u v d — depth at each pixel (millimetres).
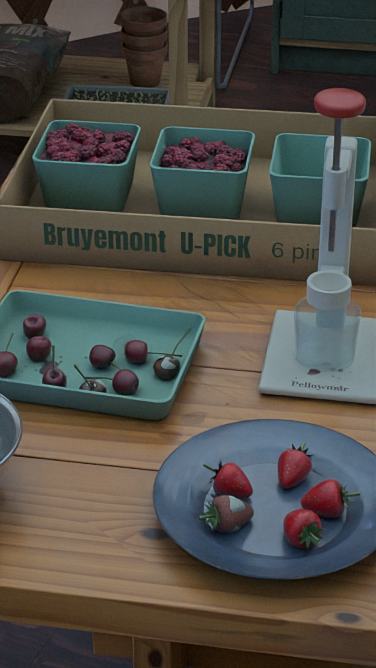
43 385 1299
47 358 1377
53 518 1190
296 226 1468
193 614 1105
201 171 1549
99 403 1297
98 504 1205
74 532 1175
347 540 1145
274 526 1171
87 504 1205
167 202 1582
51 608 1128
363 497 1189
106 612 1120
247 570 1109
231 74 3826
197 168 1571
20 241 1522
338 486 1172
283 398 1329
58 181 1583
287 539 1144
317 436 1251
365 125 1687
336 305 1314
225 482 1189
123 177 1574
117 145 1604
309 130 1700
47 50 3385
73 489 1221
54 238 1514
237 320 1439
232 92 3730
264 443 1249
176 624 1114
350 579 1129
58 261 1529
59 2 3958
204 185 1560
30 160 1632
